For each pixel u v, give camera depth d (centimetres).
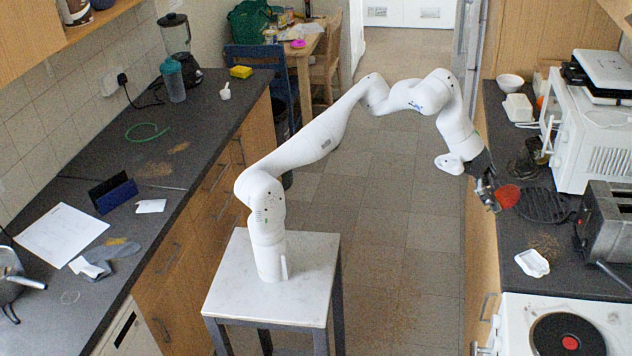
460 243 255.2
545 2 187.4
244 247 138.2
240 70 227.3
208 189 177.8
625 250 113.5
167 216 149.7
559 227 133.9
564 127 142.2
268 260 121.2
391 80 418.8
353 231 268.6
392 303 226.6
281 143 279.6
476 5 245.5
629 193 117.8
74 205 157.4
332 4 347.9
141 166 173.7
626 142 128.3
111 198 151.9
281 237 119.0
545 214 136.3
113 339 124.8
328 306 120.5
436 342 207.3
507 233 133.7
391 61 452.0
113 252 137.3
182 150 180.5
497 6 201.6
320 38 340.7
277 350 174.0
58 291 126.2
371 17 526.7
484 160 102.6
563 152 141.0
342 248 258.5
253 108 223.8
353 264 248.6
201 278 180.5
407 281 236.9
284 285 125.8
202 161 173.5
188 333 172.6
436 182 299.0
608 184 120.2
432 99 94.7
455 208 278.2
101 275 129.4
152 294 146.3
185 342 170.7
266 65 286.3
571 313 110.7
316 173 314.9
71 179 170.2
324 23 335.6
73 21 155.7
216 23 296.6
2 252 130.7
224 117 198.9
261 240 116.9
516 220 137.7
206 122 196.6
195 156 176.5
